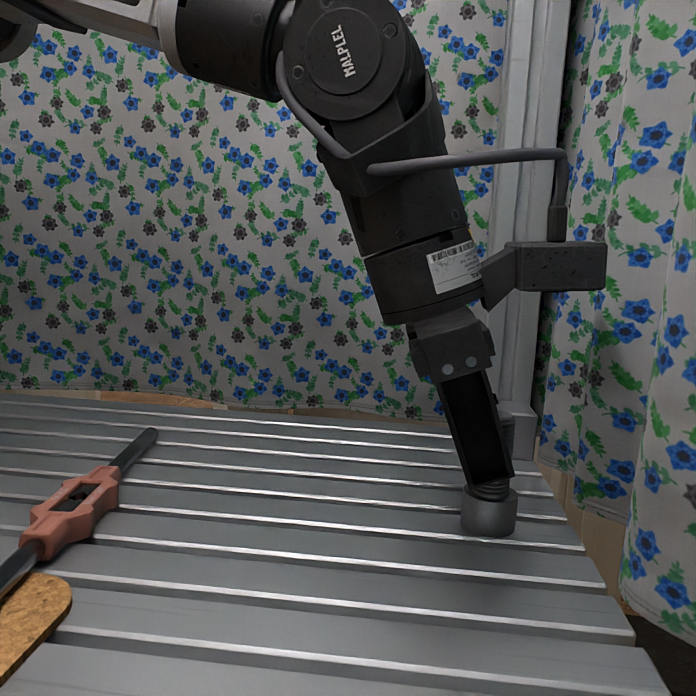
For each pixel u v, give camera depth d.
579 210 0.407
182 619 0.243
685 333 0.237
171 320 0.576
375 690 0.209
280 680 0.212
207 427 0.493
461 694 0.209
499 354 0.479
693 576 0.240
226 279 0.545
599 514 0.360
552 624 0.253
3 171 0.549
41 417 0.499
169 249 0.564
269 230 0.528
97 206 0.560
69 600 0.245
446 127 0.502
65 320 0.577
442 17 0.490
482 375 0.281
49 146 0.549
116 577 0.271
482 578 0.290
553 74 0.443
